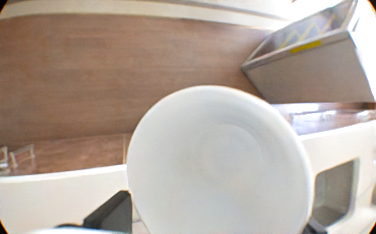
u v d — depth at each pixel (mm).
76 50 1127
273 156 103
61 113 1112
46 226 326
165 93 1332
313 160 570
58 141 941
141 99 1277
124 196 98
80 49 1135
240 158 135
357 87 884
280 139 81
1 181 298
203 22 1414
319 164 582
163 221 106
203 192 133
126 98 1244
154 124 104
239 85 1540
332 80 980
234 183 134
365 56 795
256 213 103
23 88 1028
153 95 1304
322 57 924
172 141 124
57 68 1093
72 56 1121
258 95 1608
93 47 1162
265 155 116
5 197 298
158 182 117
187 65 1381
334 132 606
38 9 1030
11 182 304
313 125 933
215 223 111
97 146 746
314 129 807
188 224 110
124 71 1233
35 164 496
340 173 776
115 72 1214
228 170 139
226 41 1486
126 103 1245
